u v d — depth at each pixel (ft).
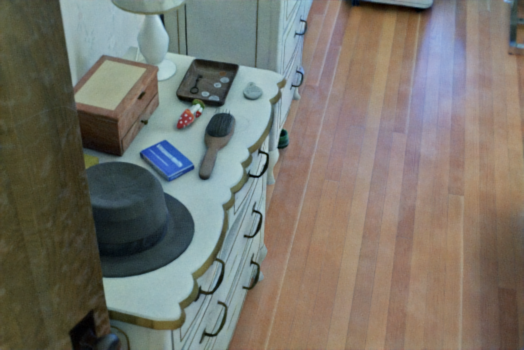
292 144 9.887
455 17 12.562
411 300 8.030
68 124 3.228
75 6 6.027
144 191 4.775
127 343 4.862
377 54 11.605
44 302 3.614
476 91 10.984
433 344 7.619
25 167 3.100
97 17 6.513
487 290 8.181
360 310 7.899
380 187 9.340
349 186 9.328
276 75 6.503
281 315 7.804
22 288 3.438
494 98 10.873
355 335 7.658
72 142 3.297
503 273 8.375
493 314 7.940
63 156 3.282
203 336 5.661
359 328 7.726
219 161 5.627
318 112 10.432
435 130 10.249
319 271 8.274
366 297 8.032
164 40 6.210
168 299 4.642
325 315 7.830
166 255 4.886
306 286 8.108
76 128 3.284
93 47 6.533
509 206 9.190
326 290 8.079
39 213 3.291
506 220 9.006
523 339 7.717
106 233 4.716
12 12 2.724
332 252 8.493
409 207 9.097
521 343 7.678
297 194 9.178
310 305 7.918
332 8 12.599
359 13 12.516
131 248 4.811
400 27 12.239
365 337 7.646
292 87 9.366
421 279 8.255
